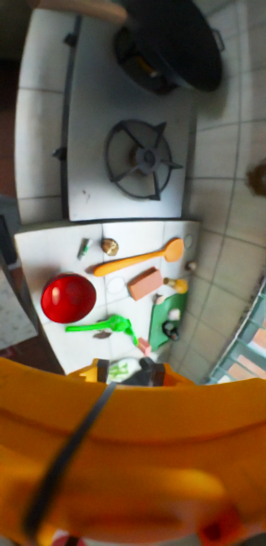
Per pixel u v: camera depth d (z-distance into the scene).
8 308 0.291
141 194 0.396
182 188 0.474
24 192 0.303
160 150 0.366
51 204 0.357
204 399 0.063
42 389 0.058
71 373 0.088
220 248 0.515
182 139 0.387
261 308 0.508
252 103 0.250
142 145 0.292
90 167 0.293
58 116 0.256
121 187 0.350
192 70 0.216
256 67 0.175
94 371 0.102
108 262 0.381
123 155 0.320
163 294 0.581
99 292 0.402
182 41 0.157
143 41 0.110
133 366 0.663
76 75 0.168
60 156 0.264
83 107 0.217
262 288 0.433
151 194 0.414
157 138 0.307
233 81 0.249
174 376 0.100
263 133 0.273
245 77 0.216
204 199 0.514
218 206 0.478
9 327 0.306
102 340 0.487
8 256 0.631
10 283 0.287
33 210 0.335
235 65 0.211
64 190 0.321
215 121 0.366
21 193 0.299
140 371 1.027
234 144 0.355
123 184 0.355
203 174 0.484
